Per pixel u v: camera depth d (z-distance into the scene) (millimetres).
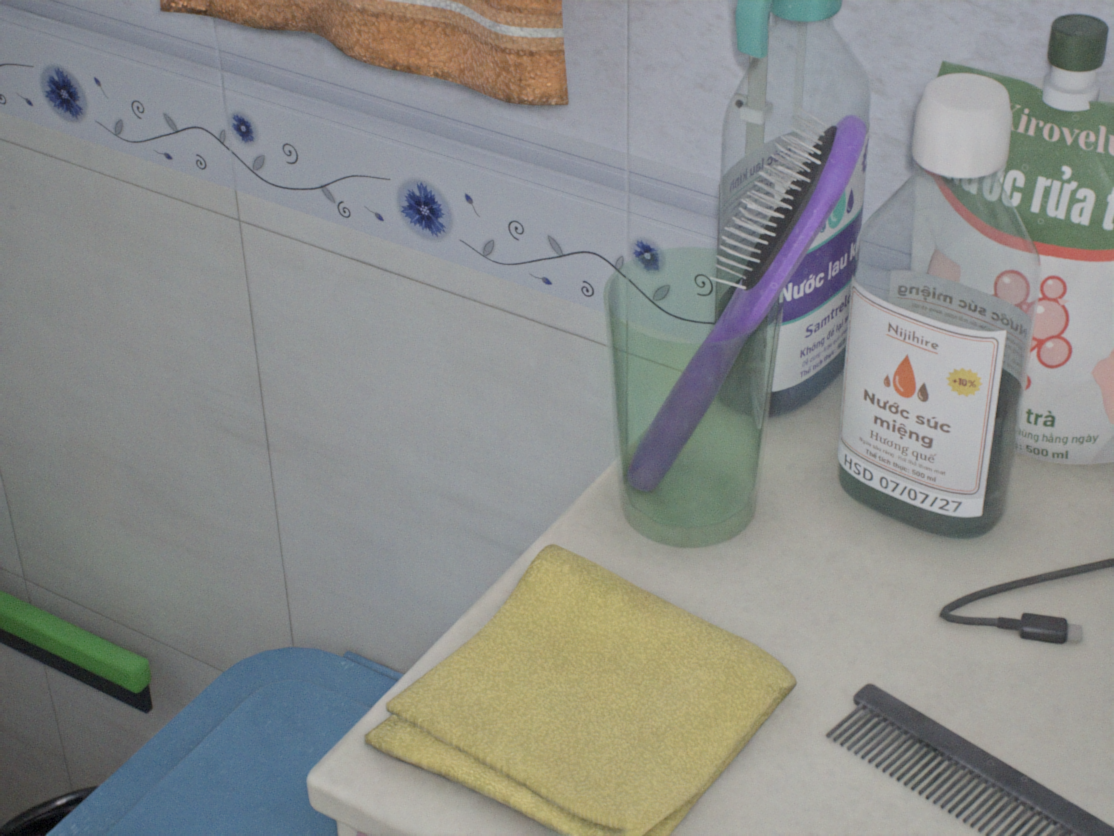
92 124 1415
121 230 1459
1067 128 949
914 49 1034
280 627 1610
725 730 866
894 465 973
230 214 1386
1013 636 930
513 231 1251
